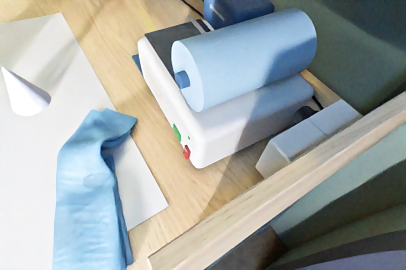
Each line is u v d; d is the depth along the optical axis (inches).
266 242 46.71
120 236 14.40
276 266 37.12
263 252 45.72
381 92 19.84
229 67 12.05
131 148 18.54
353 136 8.61
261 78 13.35
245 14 16.51
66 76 22.48
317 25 22.06
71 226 14.93
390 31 17.81
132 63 24.00
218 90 12.28
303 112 12.65
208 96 12.19
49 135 18.88
